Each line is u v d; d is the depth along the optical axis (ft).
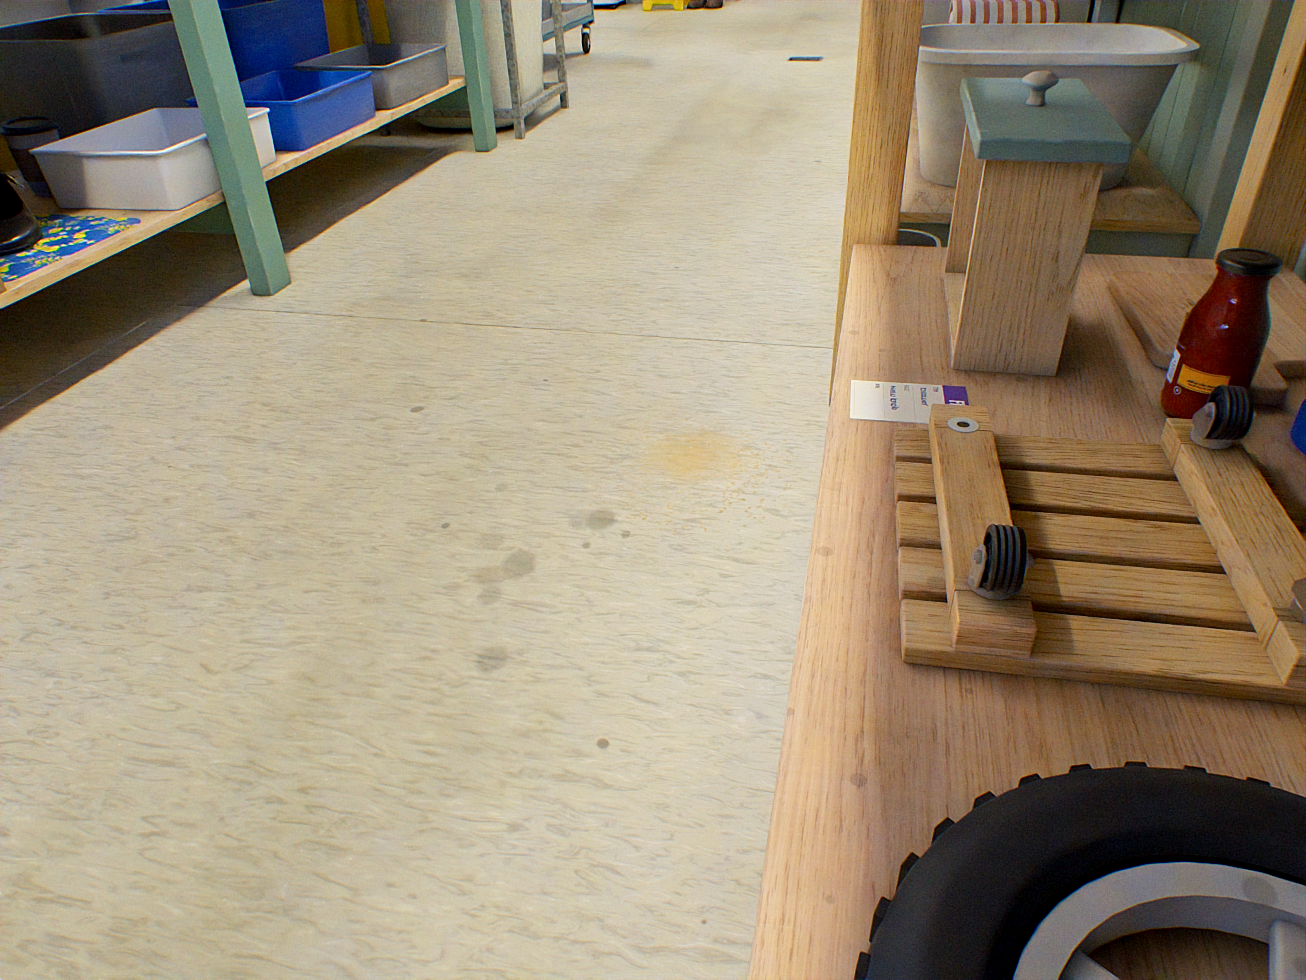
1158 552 2.019
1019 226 2.611
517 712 2.815
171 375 4.881
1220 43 4.953
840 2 18.448
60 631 3.189
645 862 2.370
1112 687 1.752
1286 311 3.192
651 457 4.040
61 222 5.021
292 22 7.777
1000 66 4.581
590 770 2.622
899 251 3.812
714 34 15.115
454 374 4.789
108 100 6.014
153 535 3.655
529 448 4.136
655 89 11.233
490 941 2.204
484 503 3.776
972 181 3.310
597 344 5.049
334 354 5.042
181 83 6.660
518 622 3.159
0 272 4.364
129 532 3.678
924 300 3.367
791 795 1.568
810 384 4.576
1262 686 1.690
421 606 3.245
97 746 2.749
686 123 9.600
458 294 5.734
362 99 6.914
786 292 5.601
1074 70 4.522
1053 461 2.342
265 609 3.256
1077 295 3.365
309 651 3.068
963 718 1.699
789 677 2.904
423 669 2.982
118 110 6.096
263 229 5.644
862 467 2.430
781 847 1.484
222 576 3.421
